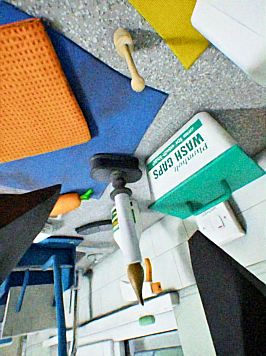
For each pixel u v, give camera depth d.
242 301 0.073
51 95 0.246
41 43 0.204
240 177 0.305
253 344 0.066
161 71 0.263
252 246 0.411
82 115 0.279
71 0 0.195
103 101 0.279
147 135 0.345
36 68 0.221
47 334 1.158
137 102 0.289
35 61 0.215
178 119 0.330
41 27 0.196
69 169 0.376
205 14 0.191
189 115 0.328
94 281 0.890
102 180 0.361
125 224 0.288
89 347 0.959
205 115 0.313
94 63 0.239
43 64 0.218
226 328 0.076
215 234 0.445
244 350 0.068
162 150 0.361
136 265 0.255
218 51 0.258
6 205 0.055
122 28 0.217
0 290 0.527
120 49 0.211
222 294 0.081
